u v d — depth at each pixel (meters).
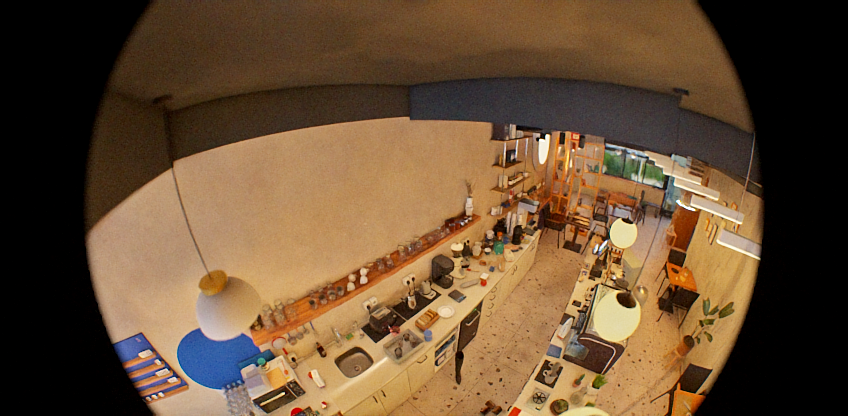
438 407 2.122
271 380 1.315
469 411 2.040
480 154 3.240
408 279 2.674
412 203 2.480
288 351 1.714
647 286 3.342
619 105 0.967
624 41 0.380
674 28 0.193
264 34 0.402
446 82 1.759
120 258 0.580
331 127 1.631
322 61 0.817
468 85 1.636
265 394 1.189
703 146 0.821
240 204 1.263
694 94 0.502
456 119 1.812
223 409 1.147
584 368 1.580
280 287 1.592
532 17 0.413
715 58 0.170
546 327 3.097
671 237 4.215
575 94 1.138
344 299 1.805
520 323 3.260
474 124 2.963
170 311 0.890
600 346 1.392
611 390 1.789
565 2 0.299
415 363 2.021
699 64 0.253
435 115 1.944
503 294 3.466
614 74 0.752
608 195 6.307
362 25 0.498
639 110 0.886
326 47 0.640
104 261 0.458
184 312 0.982
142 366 0.571
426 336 2.124
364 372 1.804
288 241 1.586
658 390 1.407
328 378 1.697
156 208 0.804
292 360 1.685
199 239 1.069
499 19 0.460
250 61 0.569
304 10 0.345
